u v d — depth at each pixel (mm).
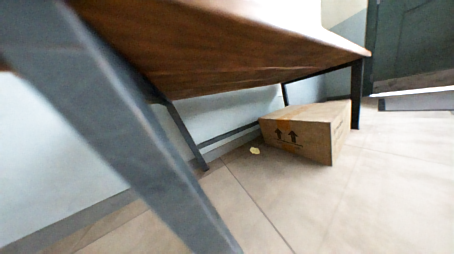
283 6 601
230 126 470
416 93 683
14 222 206
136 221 235
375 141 317
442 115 371
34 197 215
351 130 411
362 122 456
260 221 182
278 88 643
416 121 371
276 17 72
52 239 225
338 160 276
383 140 313
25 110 202
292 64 197
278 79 385
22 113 200
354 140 345
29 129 206
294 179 250
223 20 56
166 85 148
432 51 621
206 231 68
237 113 486
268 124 388
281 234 159
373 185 197
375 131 368
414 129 331
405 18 641
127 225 231
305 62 205
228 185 277
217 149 430
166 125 333
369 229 144
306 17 753
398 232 136
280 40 93
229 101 456
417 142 276
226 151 456
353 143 331
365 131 382
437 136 281
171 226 56
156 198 51
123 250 185
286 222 172
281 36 87
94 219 257
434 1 562
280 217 181
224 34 68
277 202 207
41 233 217
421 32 622
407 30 652
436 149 243
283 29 79
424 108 447
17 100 197
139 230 214
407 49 678
